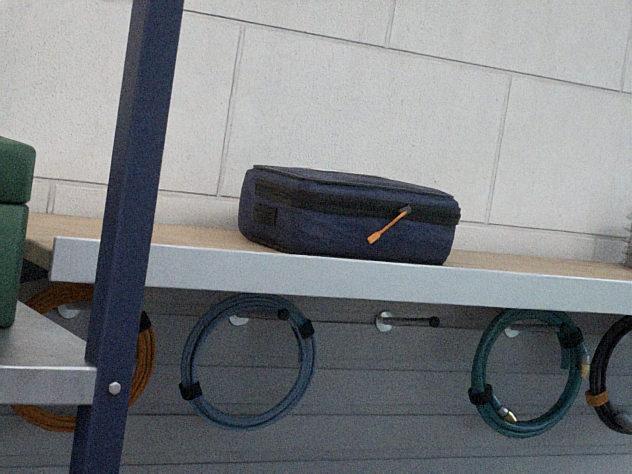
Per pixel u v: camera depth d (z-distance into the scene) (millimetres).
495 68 1891
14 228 1047
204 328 1629
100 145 1589
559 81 1959
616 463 2120
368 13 1762
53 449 1594
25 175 1045
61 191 1572
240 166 1696
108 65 1578
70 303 1559
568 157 1993
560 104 1967
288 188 1497
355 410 1830
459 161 1883
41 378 952
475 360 1852
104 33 1569
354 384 1818
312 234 1487
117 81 1588
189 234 1568
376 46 1777
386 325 1826
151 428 1661
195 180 1664
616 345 1999
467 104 1875
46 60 1537
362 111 1782
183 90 1636
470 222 1912
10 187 1040
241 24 1664
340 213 1502
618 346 2080
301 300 1750
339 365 1804
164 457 1681
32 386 950
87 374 971
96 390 975
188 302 1660
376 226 1524
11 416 1558
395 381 1855
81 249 1268
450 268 1512
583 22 1966
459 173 1887
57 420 1531
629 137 2054
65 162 1569
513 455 2002
